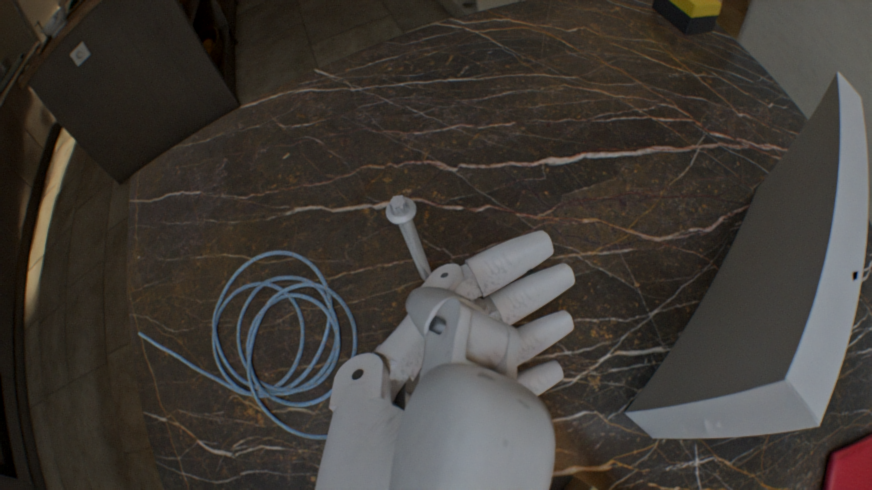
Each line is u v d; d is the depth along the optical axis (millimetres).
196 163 367
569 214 297
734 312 169
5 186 1165
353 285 291
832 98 140
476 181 317
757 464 193
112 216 1405
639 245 280
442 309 78
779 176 223
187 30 1098
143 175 376
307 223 317
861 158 107
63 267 1338
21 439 770
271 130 369
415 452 54
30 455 806
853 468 130
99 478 885
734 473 195
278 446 244
